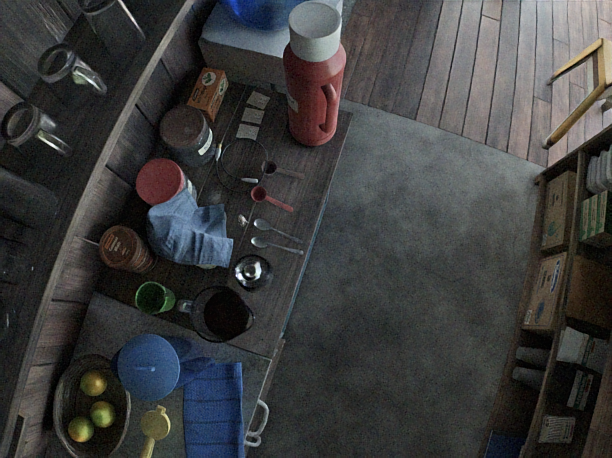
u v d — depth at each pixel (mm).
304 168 982
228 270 923
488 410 1614
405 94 1988
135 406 845
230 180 976
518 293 1740
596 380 1238
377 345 1693
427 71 2025
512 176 1879
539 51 2078
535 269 1688
